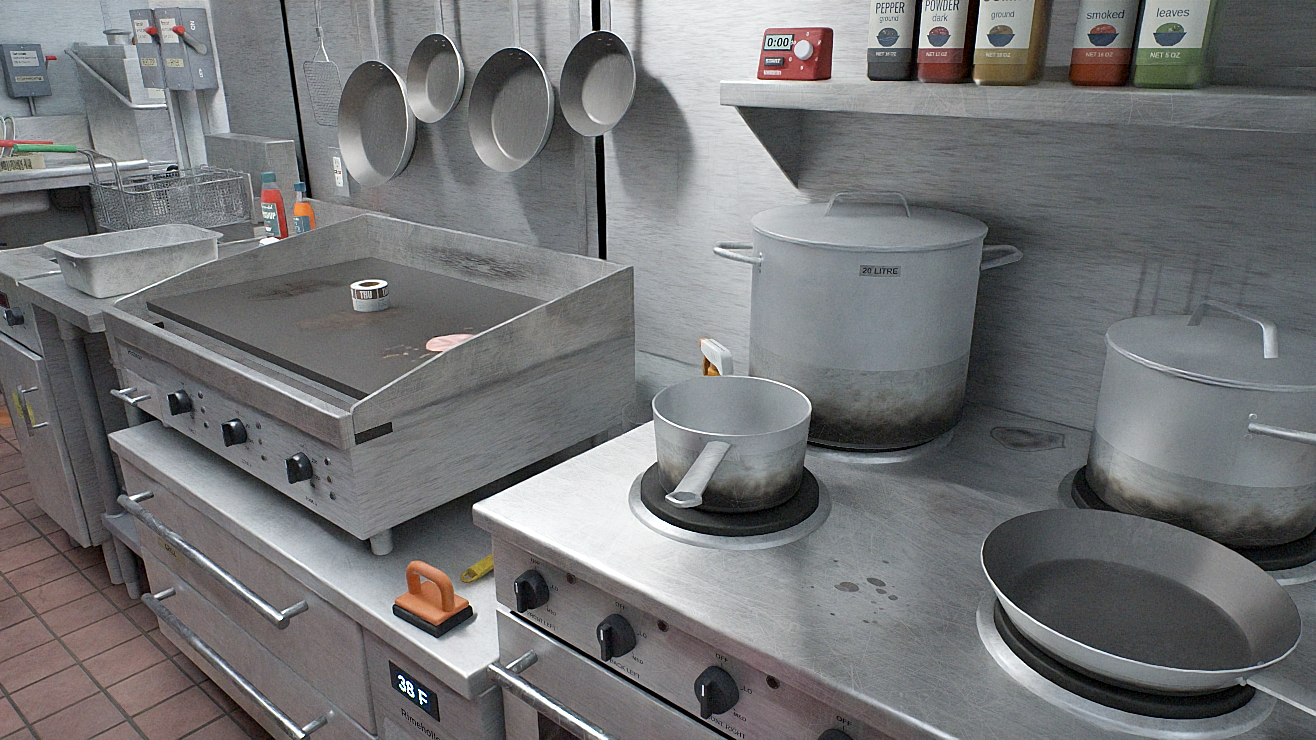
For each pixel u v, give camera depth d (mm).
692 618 882
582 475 1163
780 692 865
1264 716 739
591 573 968
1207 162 1103
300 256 2160
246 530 1552
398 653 1329
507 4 1927
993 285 1318
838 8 1444
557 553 999
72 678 2143
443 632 1263
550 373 1620
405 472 1417
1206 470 924
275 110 2675
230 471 1757
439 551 1476
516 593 1065
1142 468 970
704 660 925
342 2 2311
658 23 1683
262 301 1909
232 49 2744
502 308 1850
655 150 1770
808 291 1135
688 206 1754
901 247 1078
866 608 886
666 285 1847
